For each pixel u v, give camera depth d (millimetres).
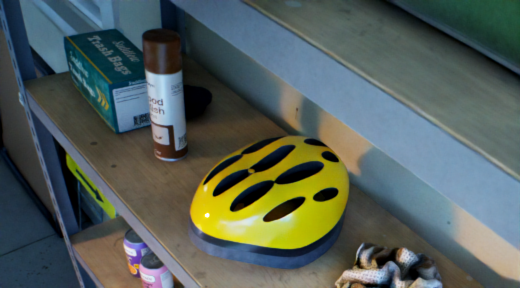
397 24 398
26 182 2406
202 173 841
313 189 715
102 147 822
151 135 876
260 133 961
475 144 295
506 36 350
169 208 766
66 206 1134
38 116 887
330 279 753
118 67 827
